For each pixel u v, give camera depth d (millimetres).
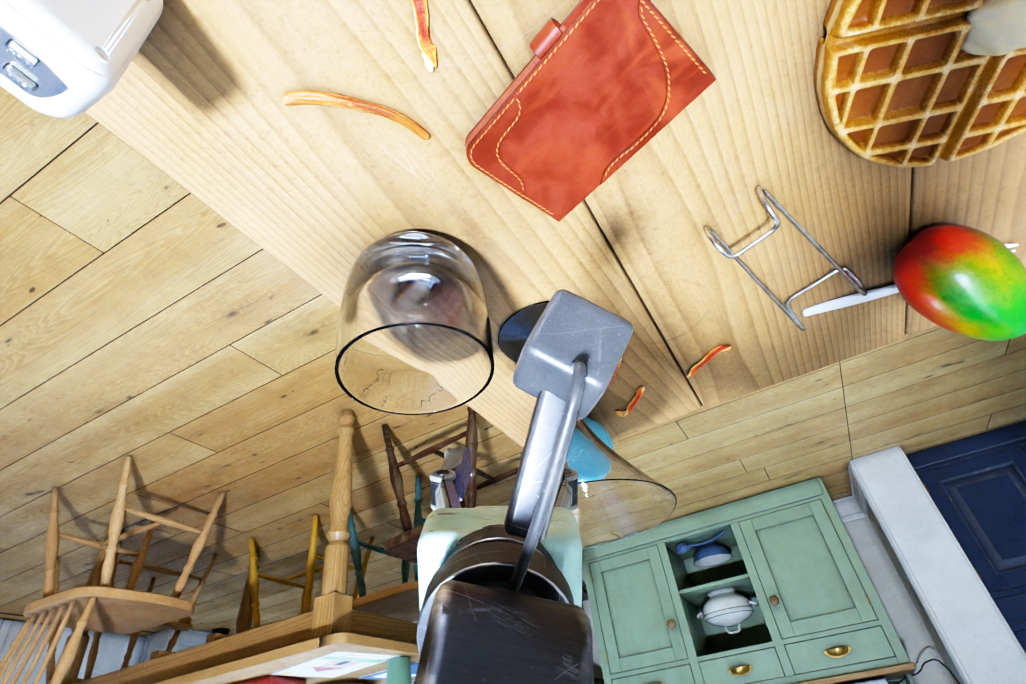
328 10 246
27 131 1039
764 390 2114
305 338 1583
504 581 158
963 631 2252
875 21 260
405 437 2084
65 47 175
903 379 2171
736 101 303
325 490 2355
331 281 373
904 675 2581
